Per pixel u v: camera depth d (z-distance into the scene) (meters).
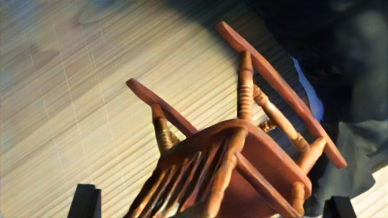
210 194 0.180
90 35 0.434
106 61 0.434
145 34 0.437
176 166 0.228
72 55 0.433
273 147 0.218
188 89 0.437
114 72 0.434
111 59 0.434
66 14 0.434
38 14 0.432
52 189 0.427
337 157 0.254
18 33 0.431
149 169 0.433
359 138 0.410
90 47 0.434
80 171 0.429
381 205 0.443
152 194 0.215
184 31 0.439
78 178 0.429
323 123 0.412
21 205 0.426
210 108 0.437
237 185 0.229
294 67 0.443
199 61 0.438
